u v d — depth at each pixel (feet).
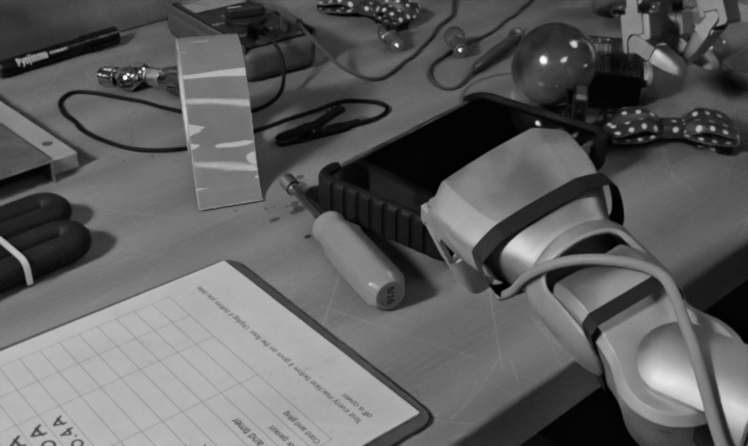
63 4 3.669
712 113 3.095
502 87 3.450
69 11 3.695
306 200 2.677
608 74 3.278
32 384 2.118
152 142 3.094
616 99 3.306
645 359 1.457
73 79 3.496
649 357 1.454
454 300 2.403
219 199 2.783
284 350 2.216
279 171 2.940
